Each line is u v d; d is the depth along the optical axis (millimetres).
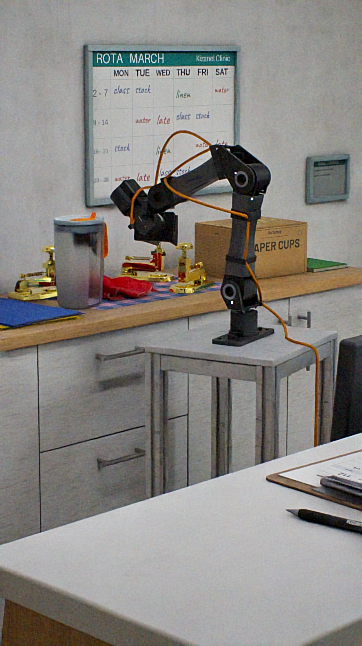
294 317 3884
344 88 4653
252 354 3104
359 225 4814
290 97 4463
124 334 3421
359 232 4819
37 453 3270
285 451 3936
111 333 3389
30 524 3285
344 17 4602
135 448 3502
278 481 1424
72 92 3811
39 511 3300
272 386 3058
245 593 1138
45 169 3780
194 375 3622
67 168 3835
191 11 4094
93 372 3364
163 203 3320
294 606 1111
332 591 1143
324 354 3308
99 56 3853
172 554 1225
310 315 3863
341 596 1132
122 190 3391
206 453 3697
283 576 1175
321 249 4682
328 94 4597
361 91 4720
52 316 3329
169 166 4105
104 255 3592
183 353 3152
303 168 4557
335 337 3354
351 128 4709
